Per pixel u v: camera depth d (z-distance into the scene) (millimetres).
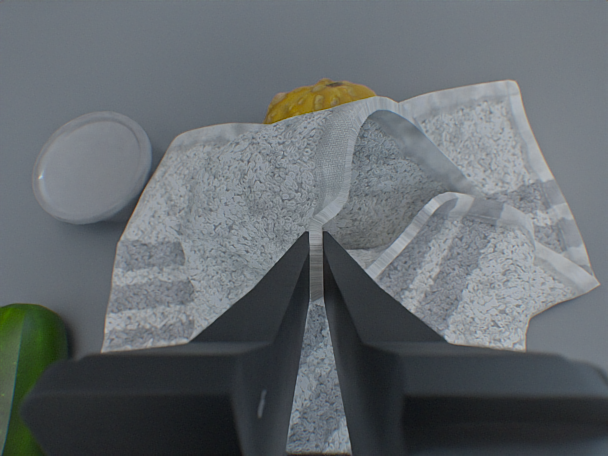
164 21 283
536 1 242
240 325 78
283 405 88
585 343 176
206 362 51
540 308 173
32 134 265
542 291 172
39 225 239
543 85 222
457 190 183
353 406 86
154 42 277
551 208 194
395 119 131
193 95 256
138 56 275
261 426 68
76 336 212
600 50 224
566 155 207
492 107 202
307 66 251
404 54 243
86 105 267
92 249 229
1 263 234
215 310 174
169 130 249
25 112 273
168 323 197
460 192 184
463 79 231
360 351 74
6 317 179
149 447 54
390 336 74
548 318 182
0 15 312
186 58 268
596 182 200
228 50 265
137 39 281
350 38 253
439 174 167
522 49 232
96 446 54
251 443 61
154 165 242
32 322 182
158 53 273
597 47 225
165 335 195
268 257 141
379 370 61
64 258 229
